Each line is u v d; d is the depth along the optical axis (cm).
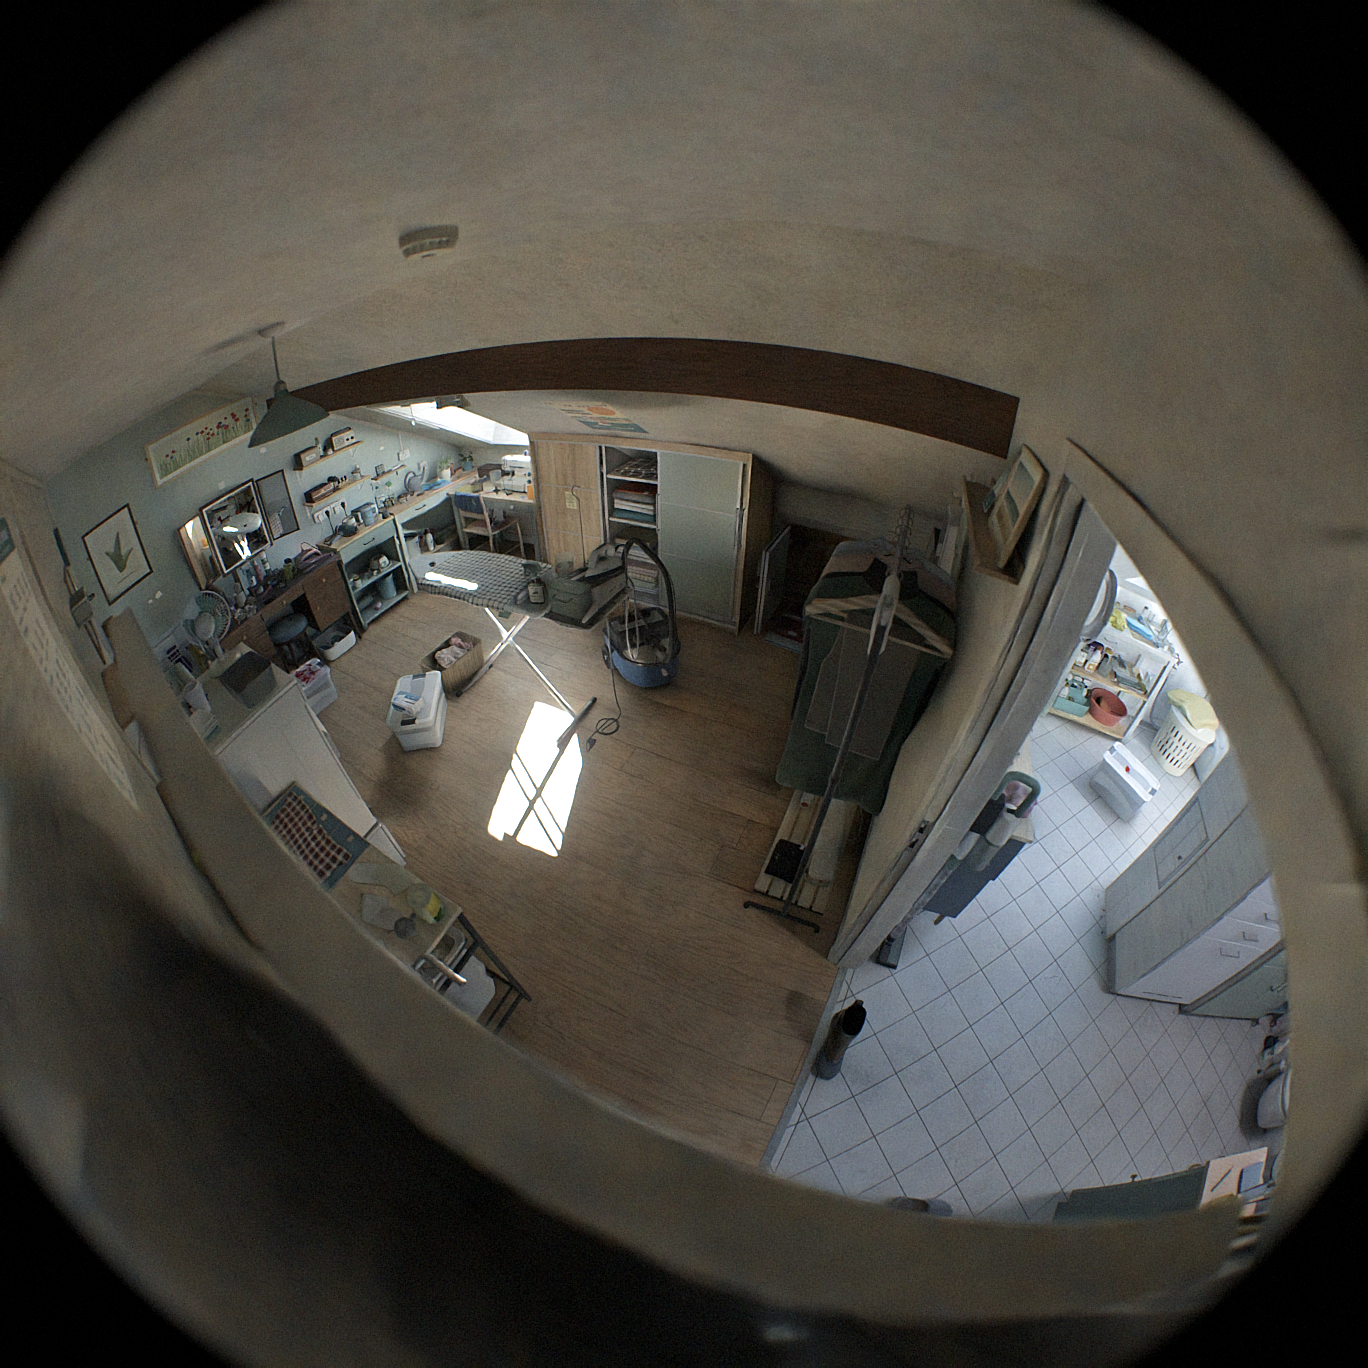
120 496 166.0
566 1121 11.1
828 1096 155.2
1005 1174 114.0
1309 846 10.4
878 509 333.0
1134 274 32.3
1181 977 132.3
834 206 54.3
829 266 83.7
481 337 159.3
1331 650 11.3
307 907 15.2
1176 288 23.4
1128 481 43.4
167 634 233.2
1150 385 35.0
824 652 167.1
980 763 108.2
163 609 225.4
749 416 217.1
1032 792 124.1
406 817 250.7
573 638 371.3
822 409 141.6
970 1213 104.2
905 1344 13.2
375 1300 7.5
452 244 61.9
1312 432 10.4
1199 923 120.5
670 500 331.3
